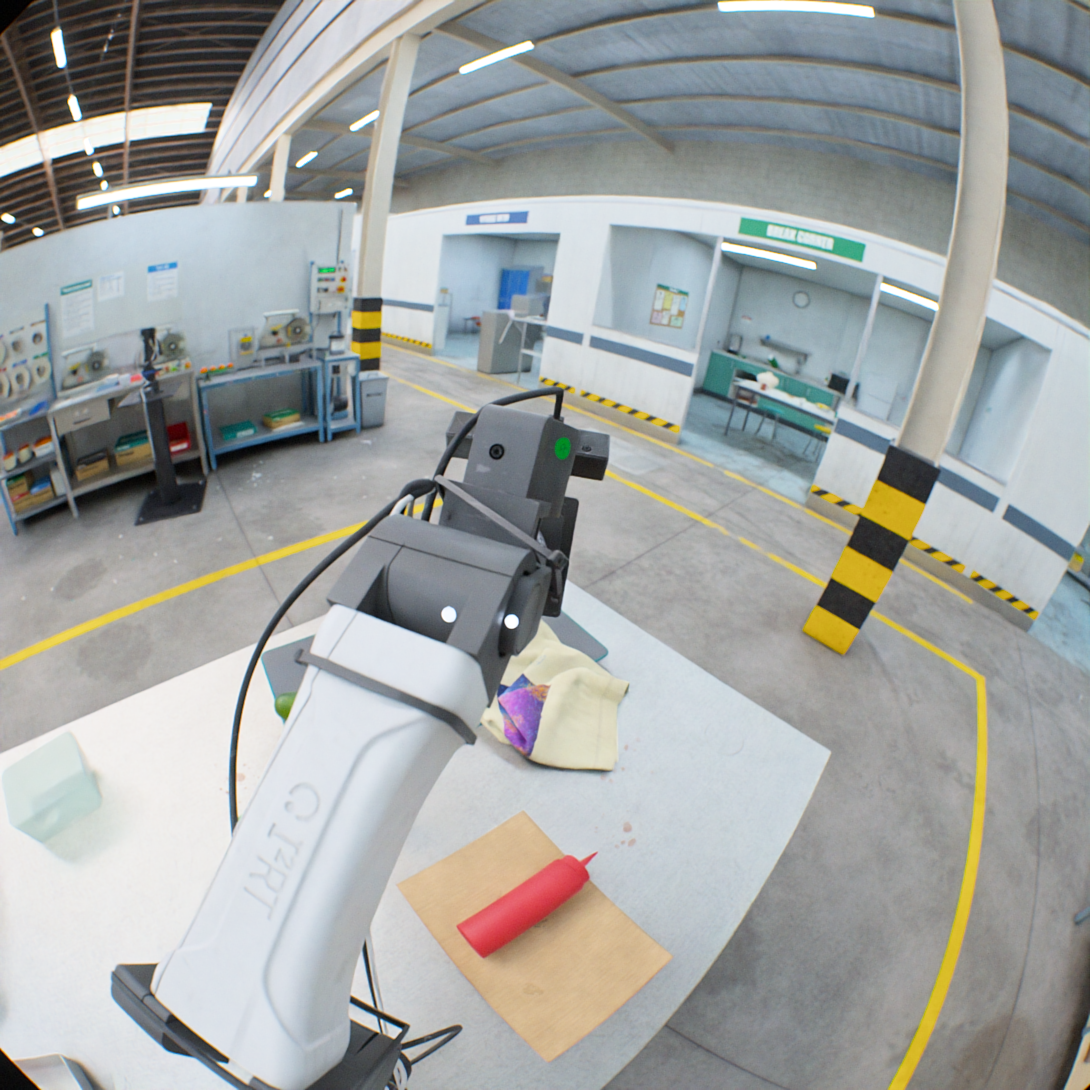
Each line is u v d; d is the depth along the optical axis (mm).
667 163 7324
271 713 624
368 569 173
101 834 331
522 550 192
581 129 7379
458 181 11301
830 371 6895
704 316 4316
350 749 128
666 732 738
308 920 92
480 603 167
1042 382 2248
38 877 203
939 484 3204
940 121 2659
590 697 775
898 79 2346
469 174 10918
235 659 693
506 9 2998
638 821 587
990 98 736
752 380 8006
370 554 178
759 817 600
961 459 2989
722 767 682
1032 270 3662
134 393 2121
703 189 7119
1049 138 1430
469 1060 268
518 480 226
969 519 3065
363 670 147
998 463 3177
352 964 108
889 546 1977
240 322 3041
